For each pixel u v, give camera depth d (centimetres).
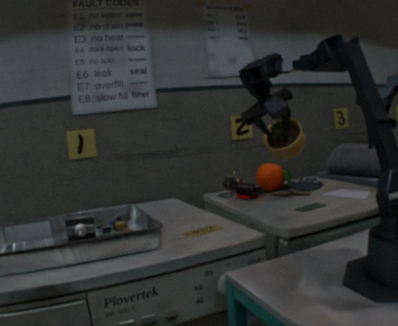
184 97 135.5
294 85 154.8
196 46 135.9
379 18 176.5
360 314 47.5
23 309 58.6
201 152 139.8
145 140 130.9
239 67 143.2
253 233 80.1
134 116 128.7
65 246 67.5
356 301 51.6
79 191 123.0
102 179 125.8
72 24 117.0
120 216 93.0
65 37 116.9
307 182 126.4
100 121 124.1
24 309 58.7
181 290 71.3
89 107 121.9
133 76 127.0
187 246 75.8
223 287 74.0
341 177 140.7
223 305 75.7
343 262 67.3
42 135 116.7
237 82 143.8
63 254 67.5
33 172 116.3
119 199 128.7
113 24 122.6
